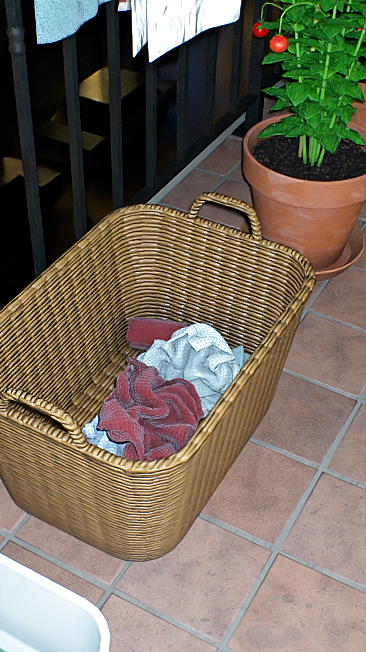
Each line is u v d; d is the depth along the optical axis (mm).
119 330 1362
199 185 1779
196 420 1153
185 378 1175
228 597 1066
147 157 1544
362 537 1138
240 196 1749
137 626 1034
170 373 1200
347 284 1541
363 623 1043
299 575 1092
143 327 1331
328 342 1425
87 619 913
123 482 943
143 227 1302
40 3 1008
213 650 1013
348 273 1565
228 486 1198
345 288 1533
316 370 1375
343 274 1563
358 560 1111
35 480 1057
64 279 1193
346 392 1340
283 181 1400
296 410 1308
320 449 1251
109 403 1082
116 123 1385
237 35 1696
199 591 1071
